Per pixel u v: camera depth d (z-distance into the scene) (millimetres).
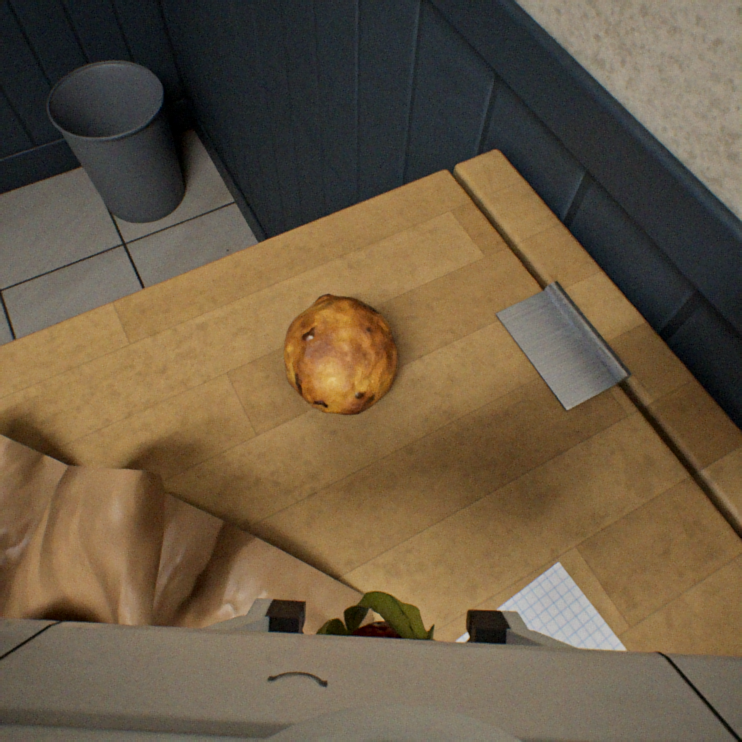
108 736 96
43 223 1546
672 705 109
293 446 325
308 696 106
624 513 313
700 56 274
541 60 355
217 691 107
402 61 517
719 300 311
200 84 1382
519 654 127
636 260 366
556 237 395
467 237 393
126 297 366
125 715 98
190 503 310
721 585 298
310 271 378
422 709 77
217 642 126
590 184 375
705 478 324
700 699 111
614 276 390
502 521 310
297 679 112
